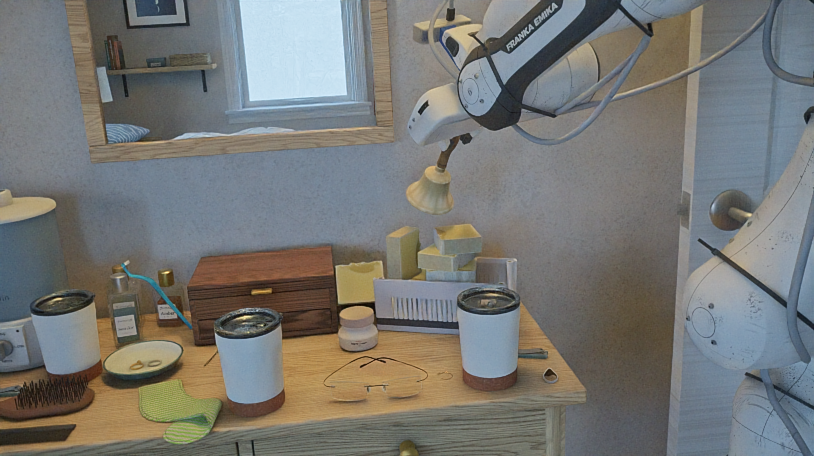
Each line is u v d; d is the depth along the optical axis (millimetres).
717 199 1067
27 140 1218
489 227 1362
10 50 1178
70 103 1211
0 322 1068
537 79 791
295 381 1027
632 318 1452
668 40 1310
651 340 1470
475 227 1359
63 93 1206
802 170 585
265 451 959
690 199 1075
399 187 1320
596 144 1345
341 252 1339
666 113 1346
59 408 962
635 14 697
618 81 758
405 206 1331
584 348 1456
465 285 1122
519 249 1382
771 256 589
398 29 1246
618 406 1502
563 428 1009
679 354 1150
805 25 1018
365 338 1105
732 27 1007
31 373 1090
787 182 601
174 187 1270
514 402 954
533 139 866
